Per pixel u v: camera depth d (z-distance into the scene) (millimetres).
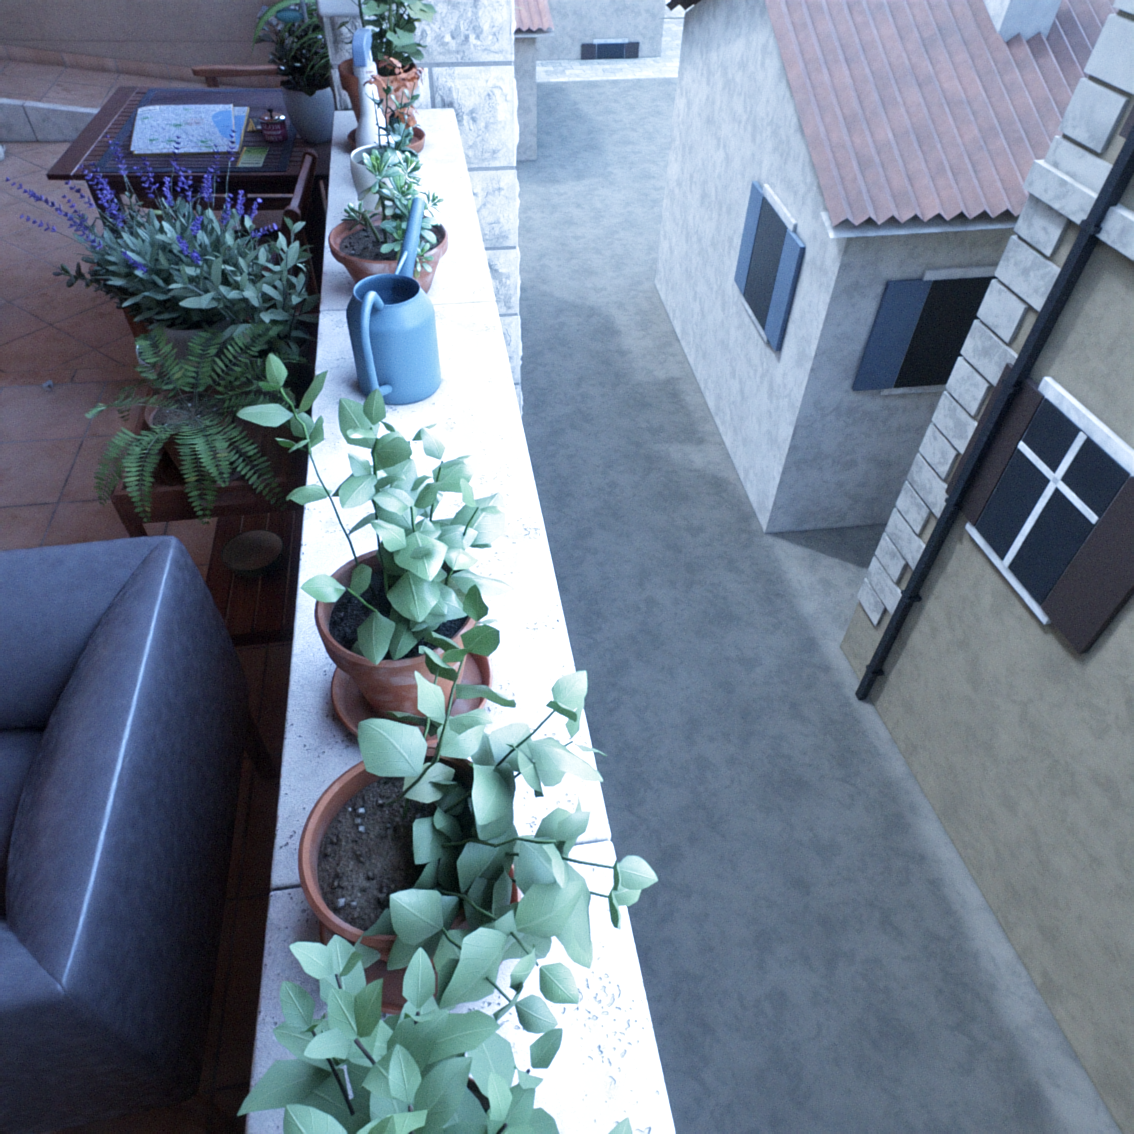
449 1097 348
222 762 1354
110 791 994
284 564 1950
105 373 3409
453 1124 384
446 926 542
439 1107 347
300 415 712
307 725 818
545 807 760
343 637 742
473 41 2024
